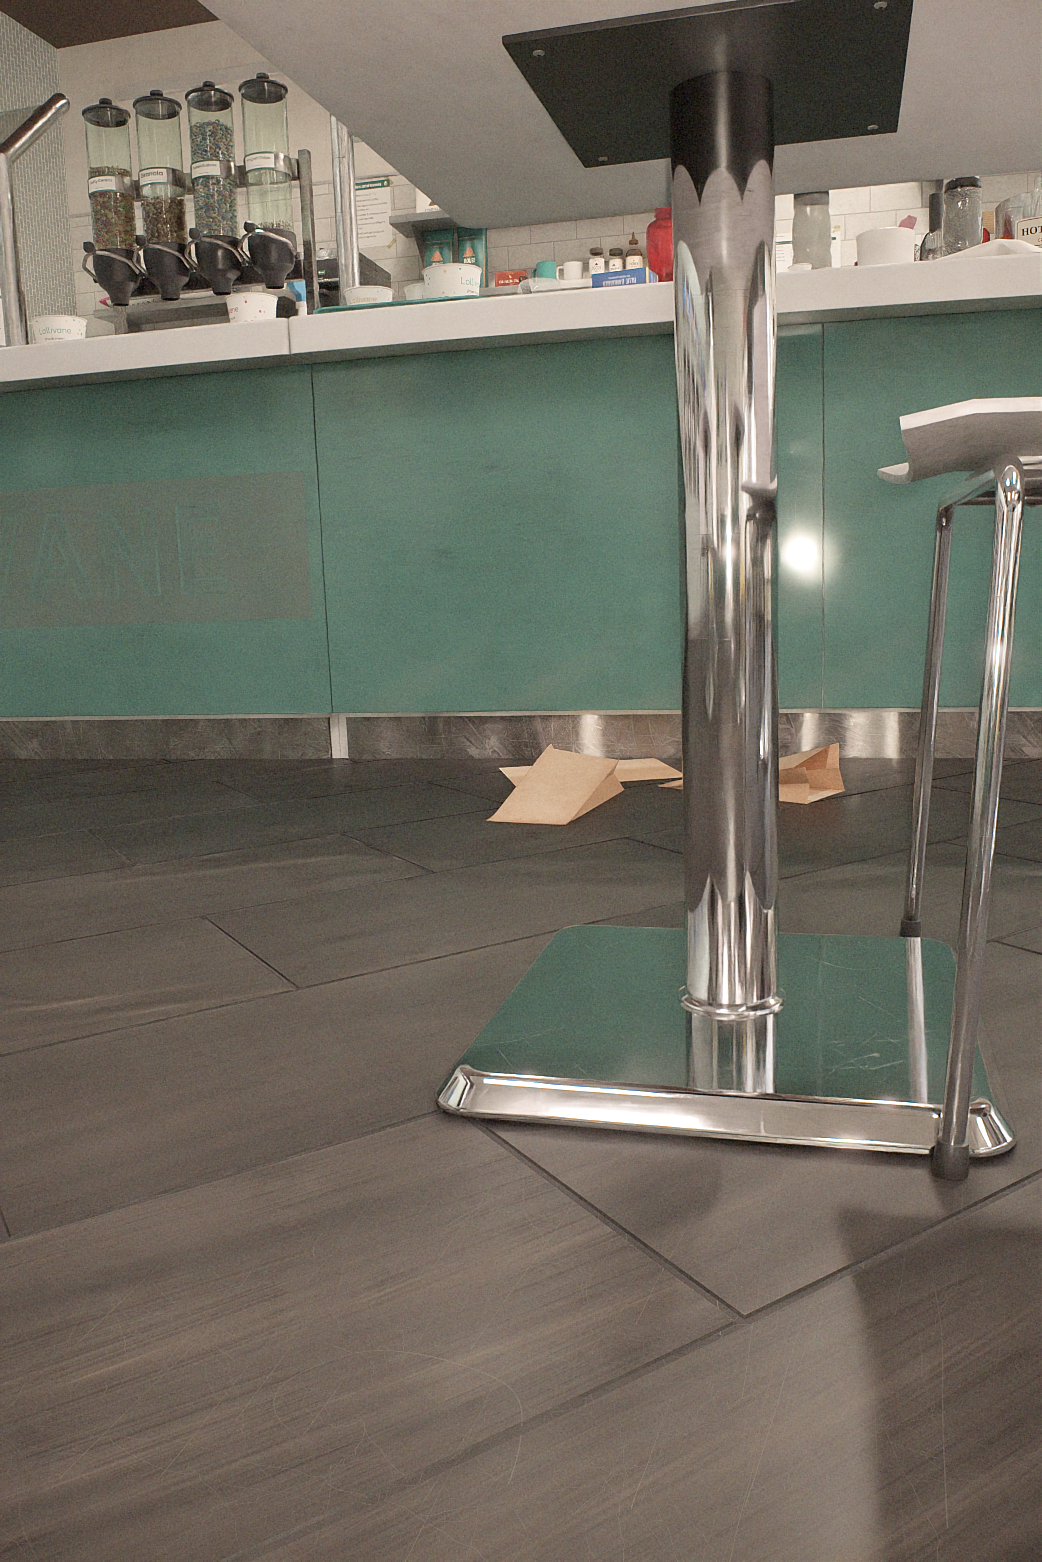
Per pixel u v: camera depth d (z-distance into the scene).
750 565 0.867
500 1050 0.872
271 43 0.751
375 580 2.396
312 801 2.032
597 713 2.354
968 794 1.880
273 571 2.441
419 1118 0.831
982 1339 0.565
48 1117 0.846
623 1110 0.794
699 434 0.859
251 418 2.394
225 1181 0.748
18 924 1.345
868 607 2.191
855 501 2.164
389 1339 0.585
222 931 1.297
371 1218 0.699
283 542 2.425
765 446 0.859
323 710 2.470
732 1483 0.482
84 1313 0.613
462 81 0.825
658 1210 0.696
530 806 1.850
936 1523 0.455
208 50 5.192
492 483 2.308
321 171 5.176
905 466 1.042
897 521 2.153
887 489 2.147
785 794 1.882
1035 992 1.017
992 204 4.605
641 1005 0.951
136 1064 0.937
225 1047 0.967
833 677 2.228
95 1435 0.522
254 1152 0.786
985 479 0.729
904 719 2.231
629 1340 0.578
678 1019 0.918
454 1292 0.623
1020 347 2.056
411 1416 0.530
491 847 1.642
